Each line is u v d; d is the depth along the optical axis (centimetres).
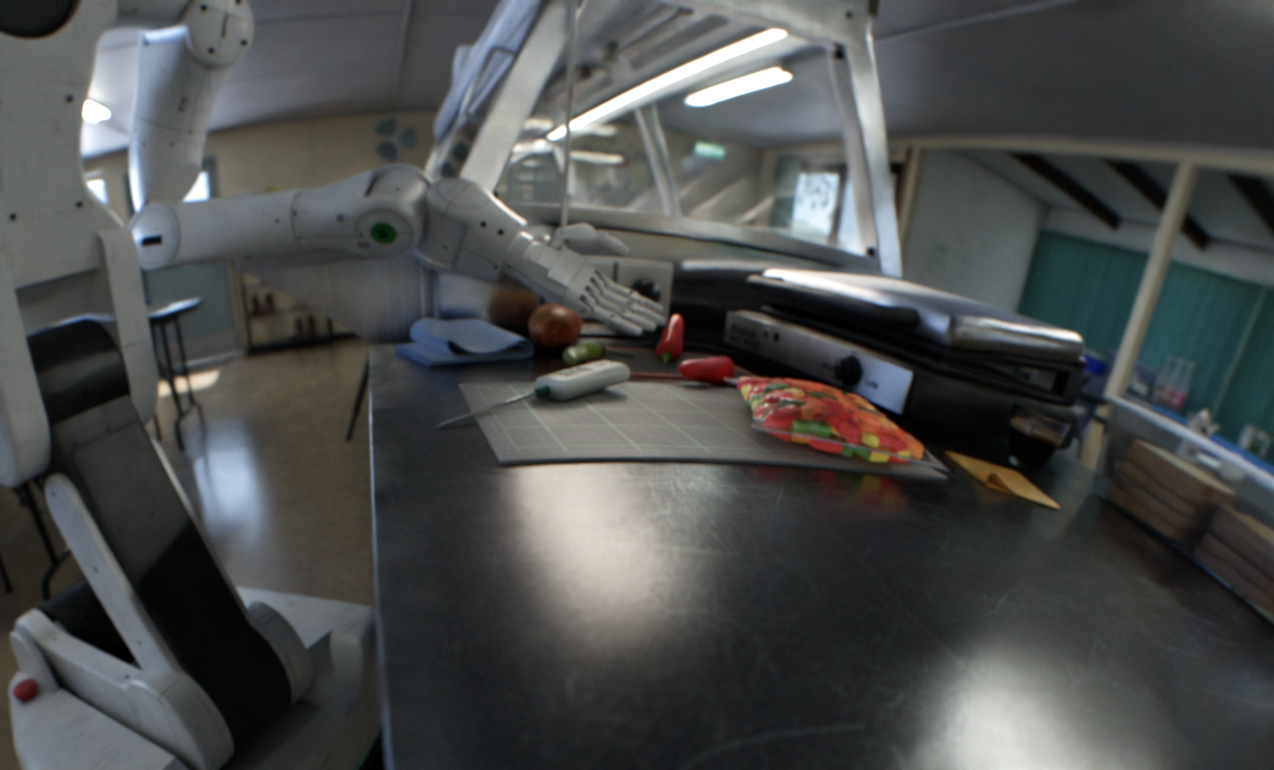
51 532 209.8
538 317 63.3
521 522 28.9
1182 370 280.6
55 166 33.1
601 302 60.1
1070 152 200.1
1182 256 239.5
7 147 28.3
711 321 81.4
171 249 52.3
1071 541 35.9
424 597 23.7
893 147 309.8
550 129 151.3
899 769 17.9
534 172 456.7
